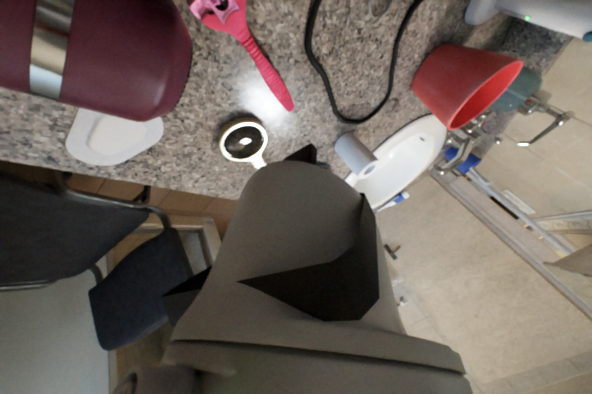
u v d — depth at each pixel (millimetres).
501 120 543
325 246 51
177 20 104
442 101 290
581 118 394
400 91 342
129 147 193
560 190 593
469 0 265
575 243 739
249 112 230
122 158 198
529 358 1314
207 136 226
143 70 97
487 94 318
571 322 1242
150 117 119
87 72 87
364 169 323
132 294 791
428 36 277
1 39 70
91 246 762
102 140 176
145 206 727
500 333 1404
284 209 56
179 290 69
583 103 372
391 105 360
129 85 98
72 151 173
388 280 65
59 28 75
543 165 573
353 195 73
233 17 149
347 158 343
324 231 54
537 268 1383
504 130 595
